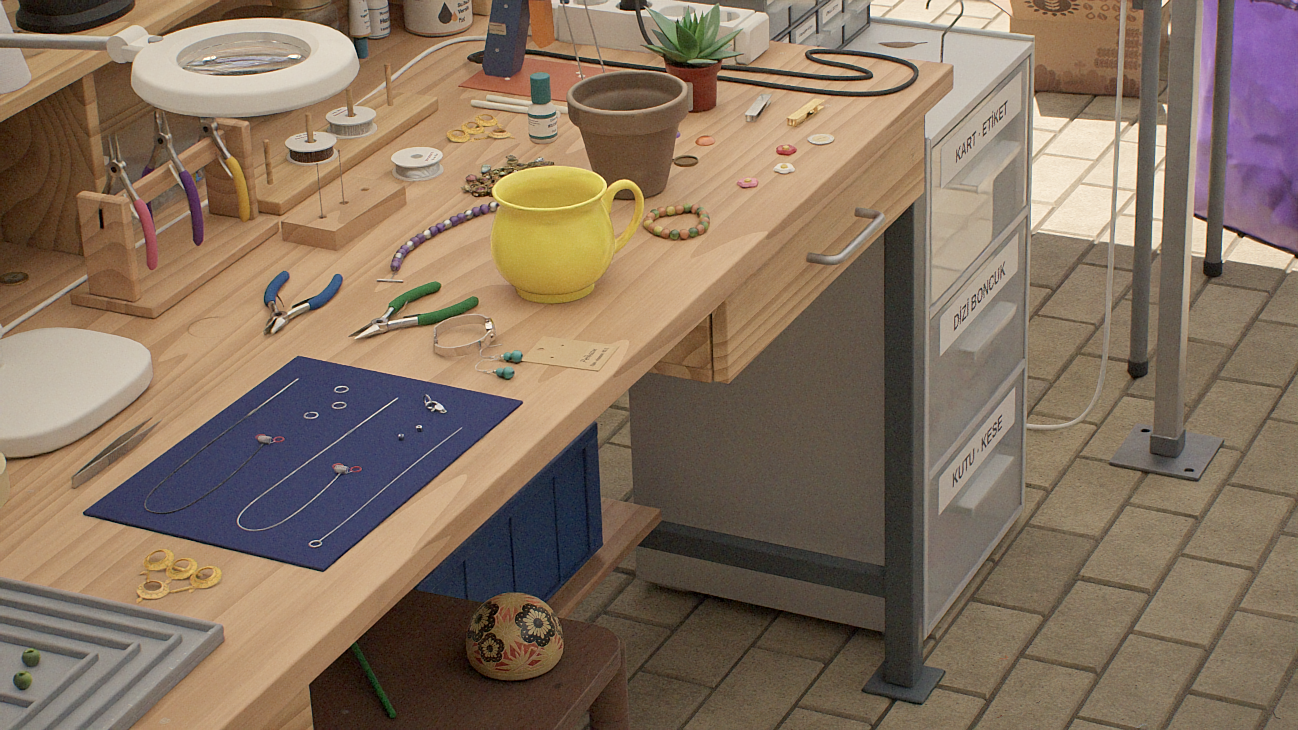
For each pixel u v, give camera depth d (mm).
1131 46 4987
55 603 2103
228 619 2087
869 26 3488
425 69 3104
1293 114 4331
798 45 3126
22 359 2427
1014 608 3519
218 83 2104
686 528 3425
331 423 2354
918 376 3187
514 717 2490
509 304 2555
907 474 3227
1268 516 3691
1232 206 4476
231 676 2017
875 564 3332
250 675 2018
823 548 3430
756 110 2934
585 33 3147
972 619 3494
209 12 3028
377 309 2557
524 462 2303
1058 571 3588
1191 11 3561
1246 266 4379
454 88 3049
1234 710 3294
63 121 2630
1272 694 3320
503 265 2537
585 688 2527
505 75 3064
